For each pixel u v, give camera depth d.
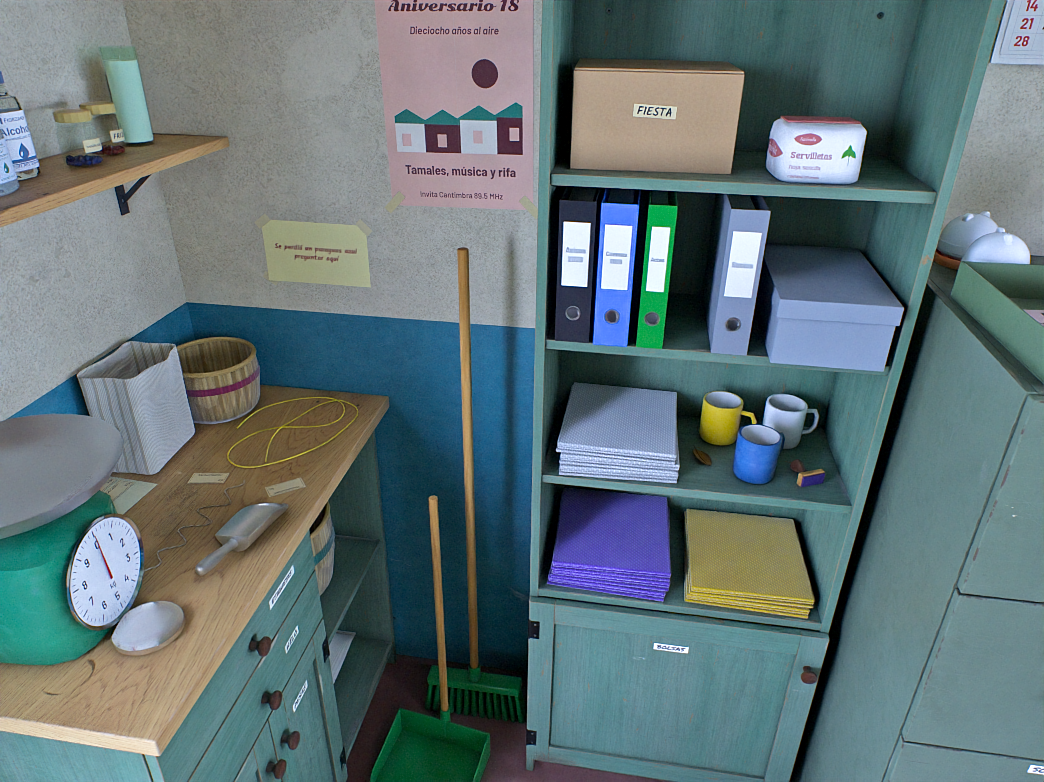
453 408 1.775
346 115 1.496
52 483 1.051
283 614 1.350
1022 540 0.993
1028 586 1.025
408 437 1.835
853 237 1.441
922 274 1.165
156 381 1.448
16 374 1.287
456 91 1.440
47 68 1.296
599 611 1.571
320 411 1.710
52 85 1.310
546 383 1.407
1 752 1.048
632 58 1.356
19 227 1.266
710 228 1.476
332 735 1.654
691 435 1.602
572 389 1.641
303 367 1.789
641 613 1.563
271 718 1.337
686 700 1.663
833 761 1.534
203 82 1.511
